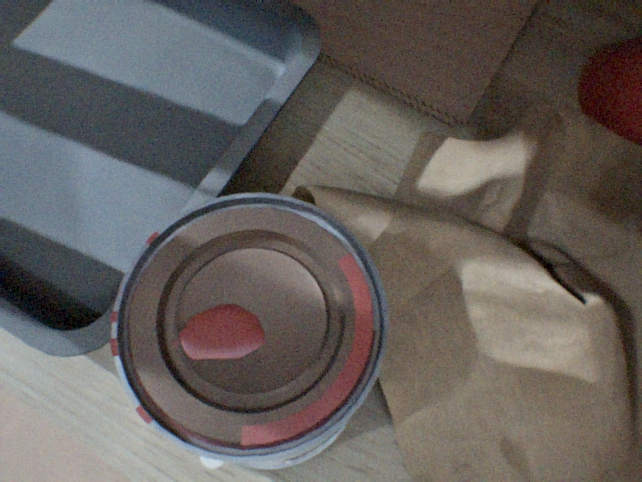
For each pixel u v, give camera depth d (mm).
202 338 225
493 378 322
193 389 219
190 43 429
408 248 307
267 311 231
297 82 366
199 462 320
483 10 442
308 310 231
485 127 409
